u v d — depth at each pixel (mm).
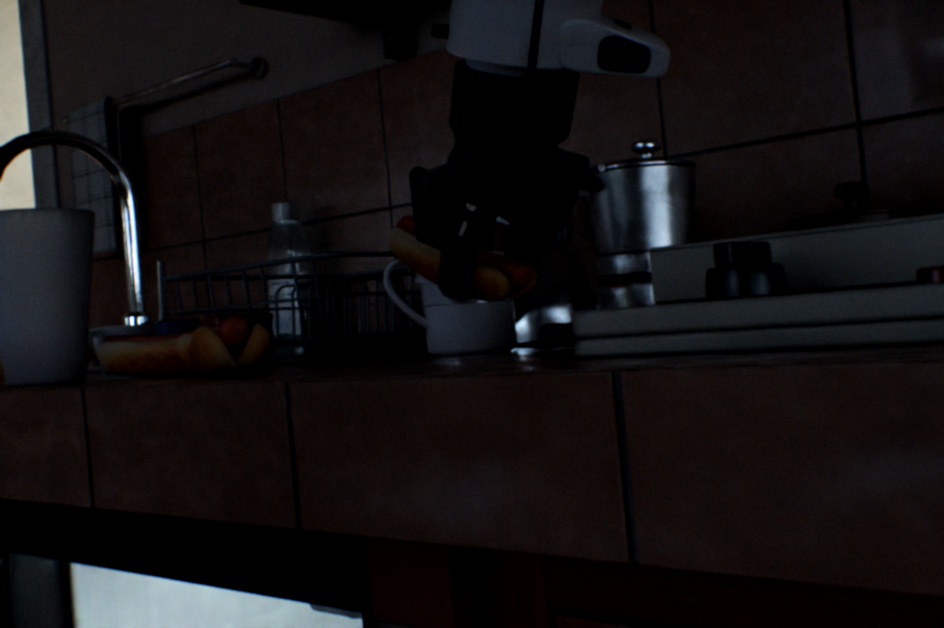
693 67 1159
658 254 653
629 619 517
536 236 795
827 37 1063
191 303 1774
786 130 1094
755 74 1113
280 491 597
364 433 551
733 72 1129
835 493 391
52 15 2042
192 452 650
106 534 868
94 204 1848
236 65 1617
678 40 1170
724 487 420
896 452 376
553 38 685
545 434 476
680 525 433
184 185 1773
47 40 2058
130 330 1159
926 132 1005
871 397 381
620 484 452
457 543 513
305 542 707
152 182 1833
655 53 696
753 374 410
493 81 703
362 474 554
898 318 484
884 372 378
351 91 1506
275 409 597
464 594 562
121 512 852
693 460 428
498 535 496
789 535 403
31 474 781
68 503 749
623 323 577
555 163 779
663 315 561
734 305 535
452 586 557
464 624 560
